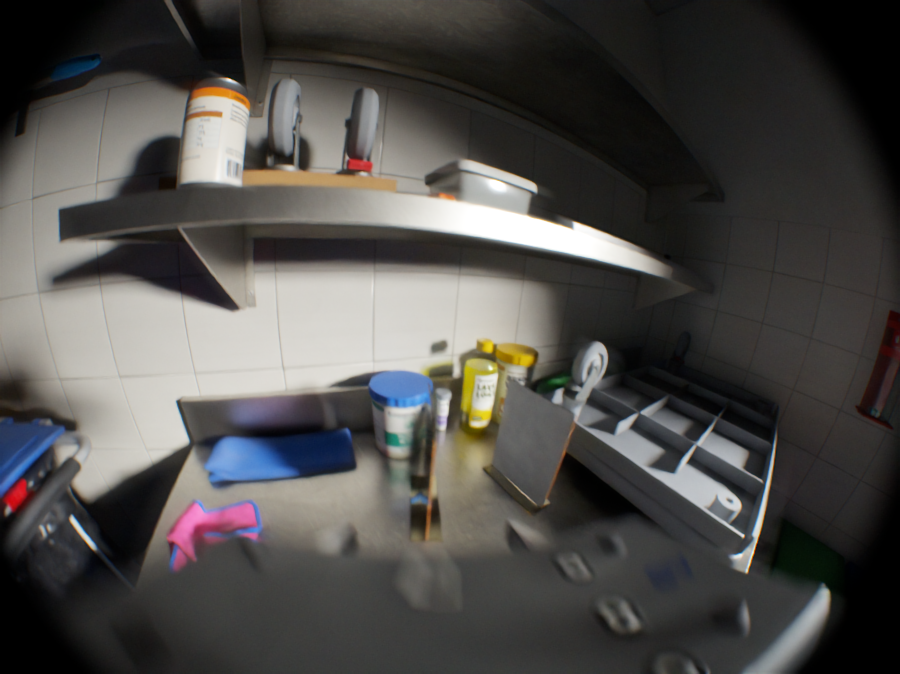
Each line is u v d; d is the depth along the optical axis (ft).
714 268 2.336
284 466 1.302
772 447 1.001
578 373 1.596
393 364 1.821
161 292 1.080
